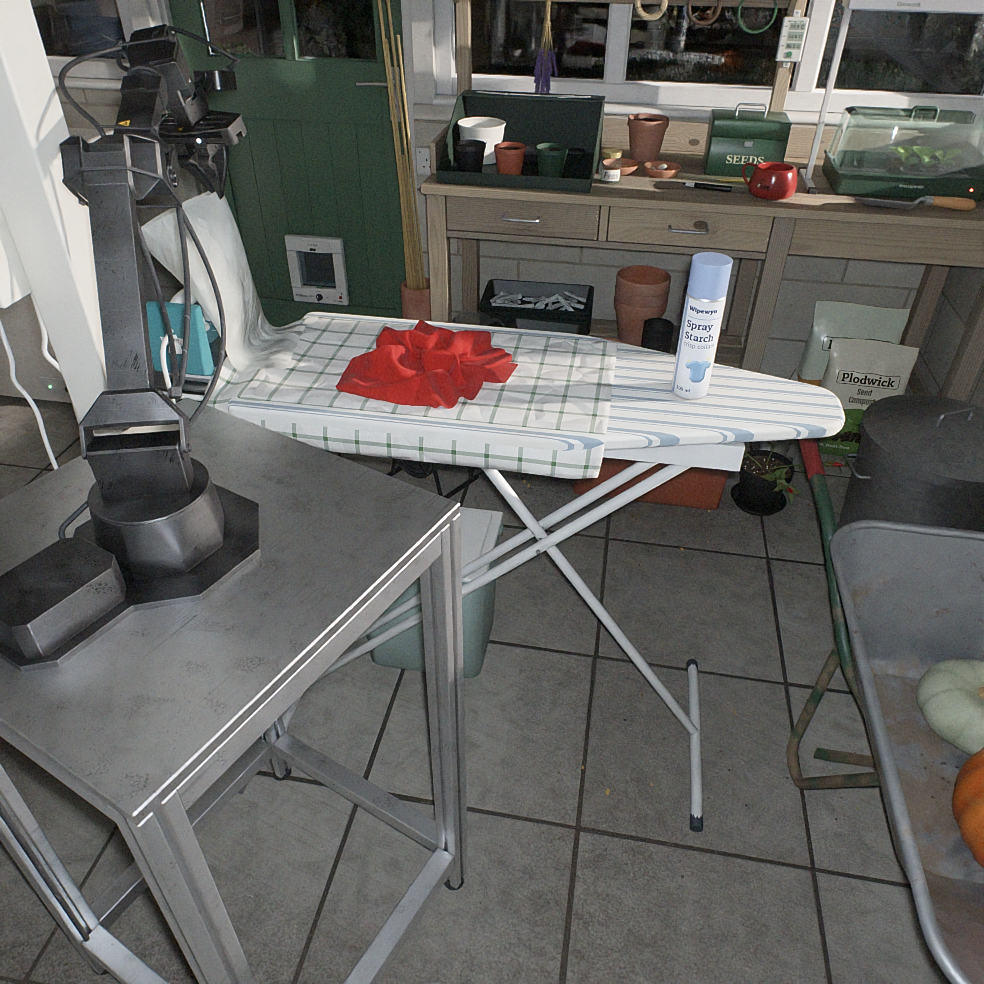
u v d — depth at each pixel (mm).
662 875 1513
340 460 1027
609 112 2508
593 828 1584
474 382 1230
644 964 1386
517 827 1588
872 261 2643
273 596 826
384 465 2595
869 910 1464
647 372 1294
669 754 1726
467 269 2808
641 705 1830
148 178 812
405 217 2440
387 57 2098
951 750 1354
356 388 1213
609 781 1672
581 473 1159
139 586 824
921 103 2390
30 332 2657
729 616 2061
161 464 809
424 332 1328
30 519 924
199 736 688
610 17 2408
